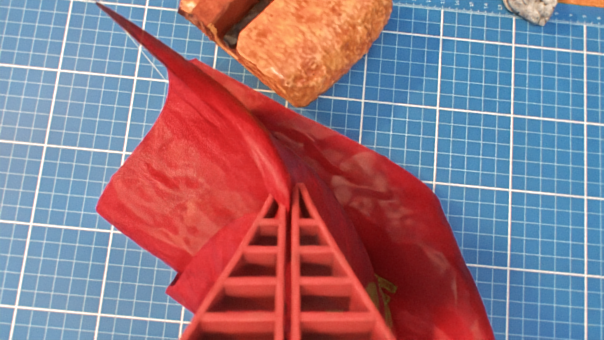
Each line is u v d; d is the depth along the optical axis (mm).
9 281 287
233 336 131
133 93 308
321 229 151
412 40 321
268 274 151
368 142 309
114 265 291
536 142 313
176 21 317
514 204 306
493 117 315
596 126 316
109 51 312
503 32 324
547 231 304
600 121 317
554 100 318
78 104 306
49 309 286
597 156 313
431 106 314
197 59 313
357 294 134
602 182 310
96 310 286
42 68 309
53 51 311
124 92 308
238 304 142
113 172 300
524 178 309
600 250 303
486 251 300
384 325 125
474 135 312
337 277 137
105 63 311
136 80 310
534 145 313
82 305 287
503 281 298
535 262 300
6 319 284
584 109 318
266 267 149
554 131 315
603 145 314
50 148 301
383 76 316
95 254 292
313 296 139
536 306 296
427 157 309
